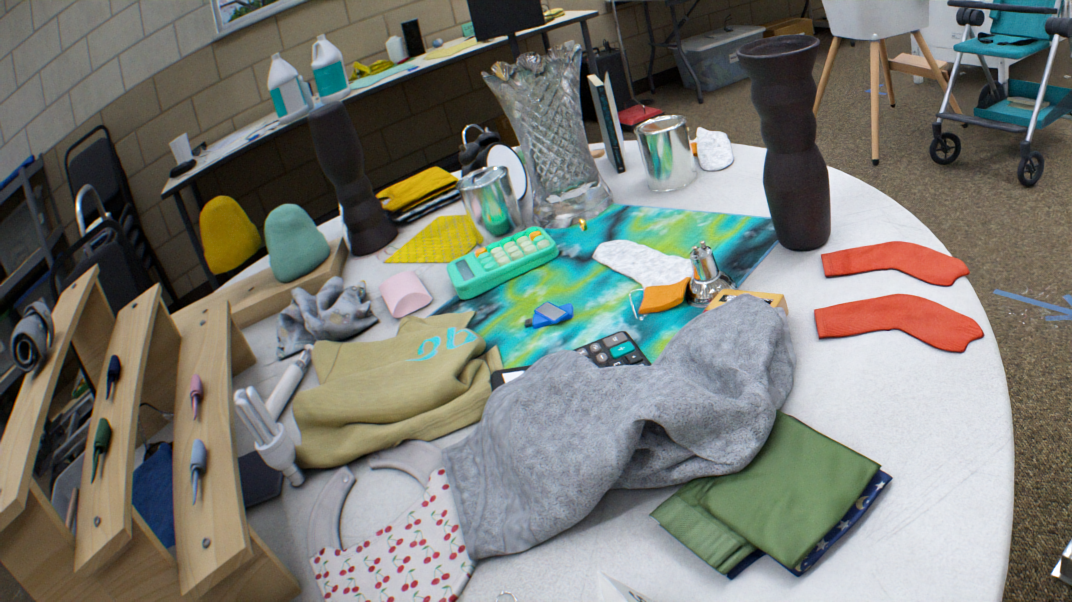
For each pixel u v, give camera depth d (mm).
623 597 346
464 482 476
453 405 543
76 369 1204
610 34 3958
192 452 329
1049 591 1124
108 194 1337
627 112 3652
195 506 296
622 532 455
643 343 668
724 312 627
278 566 328
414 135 3031
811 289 751
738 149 1156
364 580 372
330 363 592
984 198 2568
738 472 489
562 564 423
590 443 462
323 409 505
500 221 870
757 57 685
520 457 455
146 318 409
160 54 1613
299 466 452
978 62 3668
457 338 622
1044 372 1677
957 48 2601
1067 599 1106
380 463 488
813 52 715
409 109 2973
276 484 435
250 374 592
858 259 796
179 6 1650
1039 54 4471
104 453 220
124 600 162
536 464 450
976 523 464
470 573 402
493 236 871
